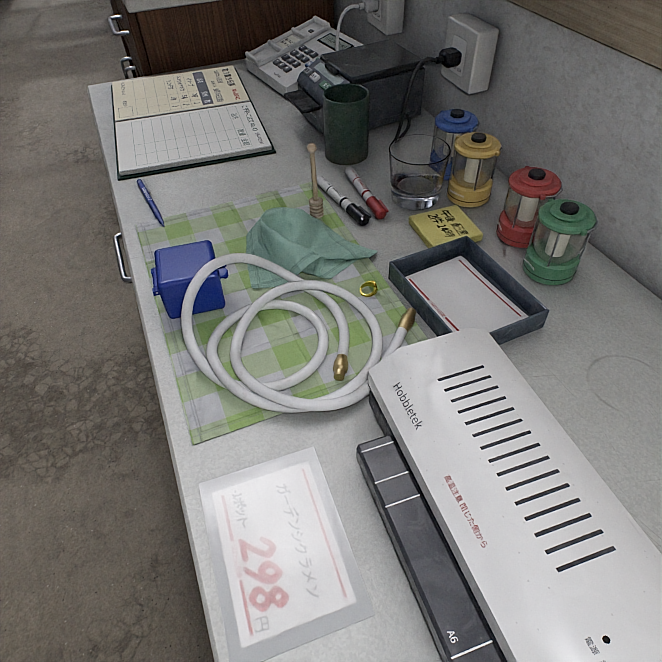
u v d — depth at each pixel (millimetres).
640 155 612
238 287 672
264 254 696
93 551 1173
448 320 612
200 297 619
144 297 666
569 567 357
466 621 375
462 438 426
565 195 737
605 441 506
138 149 904
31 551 1179
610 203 670
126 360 1548
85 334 1625
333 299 651
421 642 397
